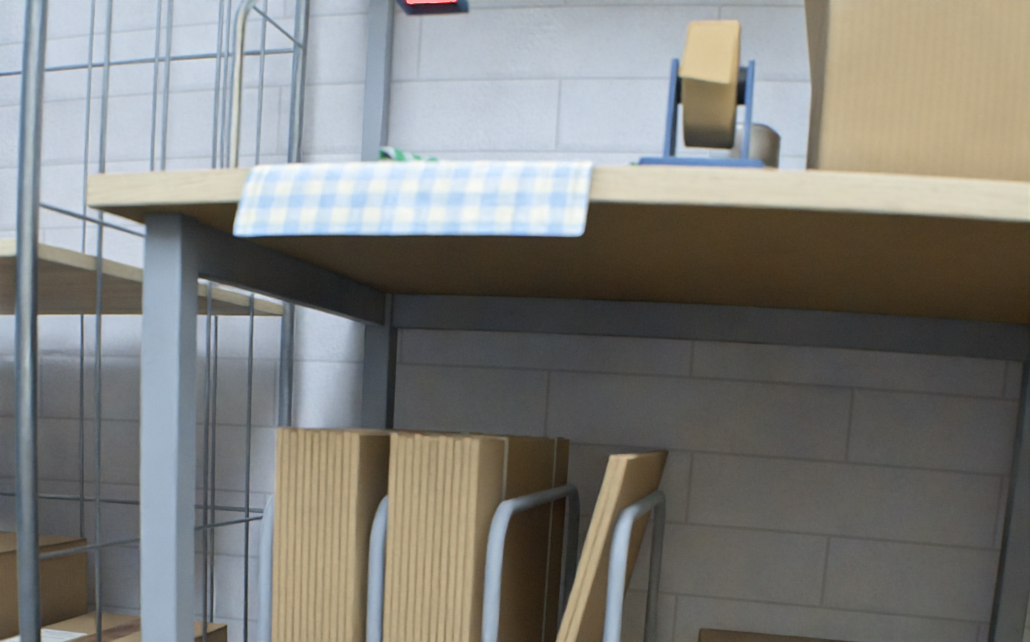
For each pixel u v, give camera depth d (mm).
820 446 1547
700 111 946
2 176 1754
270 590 1098
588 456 1626
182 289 984
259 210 874
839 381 1524
